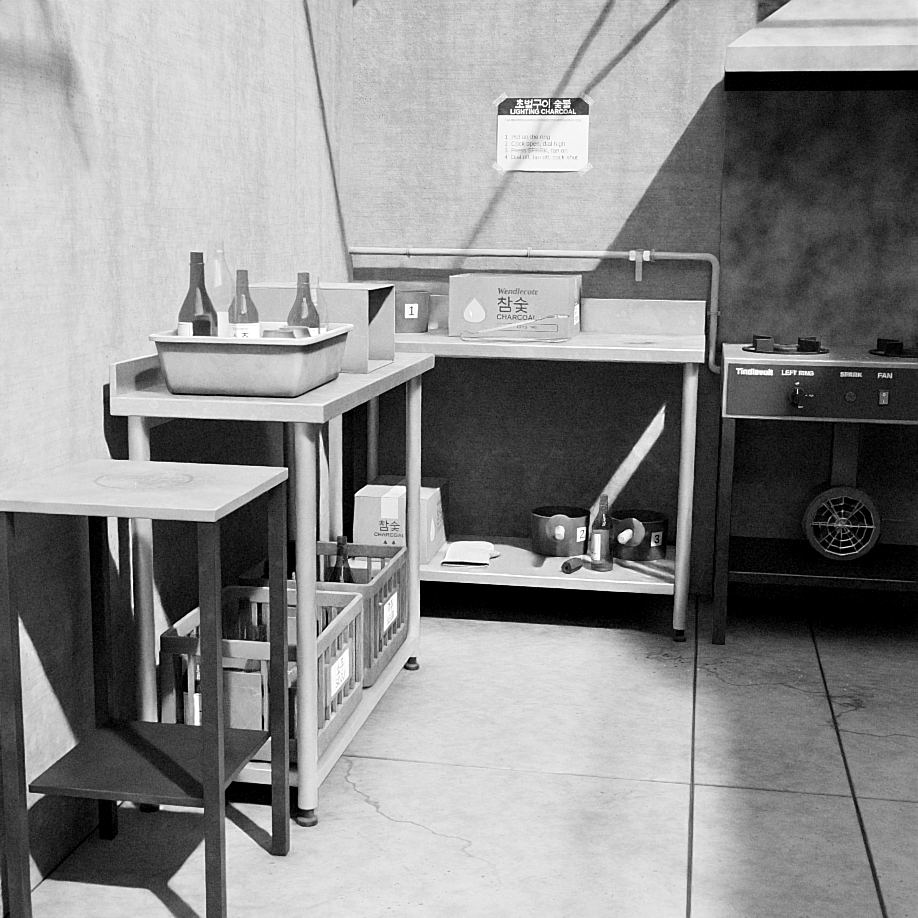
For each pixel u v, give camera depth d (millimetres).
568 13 3977
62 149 2293
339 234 4041
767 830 2561
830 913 2253
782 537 4125
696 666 3521
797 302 3980
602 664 3519
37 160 2210
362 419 4292
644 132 3996
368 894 2297
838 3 3477
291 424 3400
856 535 3809
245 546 3316
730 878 2370
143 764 2235
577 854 2454
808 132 3896
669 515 4173
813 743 2997
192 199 2880
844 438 3709
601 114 4009
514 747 2952
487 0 4011
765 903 2283
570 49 3993
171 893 2292
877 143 3868
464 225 4134
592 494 4204
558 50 3999
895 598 4096
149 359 2594
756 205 3954
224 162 3060
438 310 4165
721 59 3924
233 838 2499
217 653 2031
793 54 3388
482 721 3104
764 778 2803
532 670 3464
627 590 3721
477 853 2453
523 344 3640
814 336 3833
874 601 4109
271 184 3395
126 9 2518
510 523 4265
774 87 3888
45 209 2244
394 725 3072
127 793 2123
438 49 4059
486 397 4211
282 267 3511
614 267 4077
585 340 3793
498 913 2240
